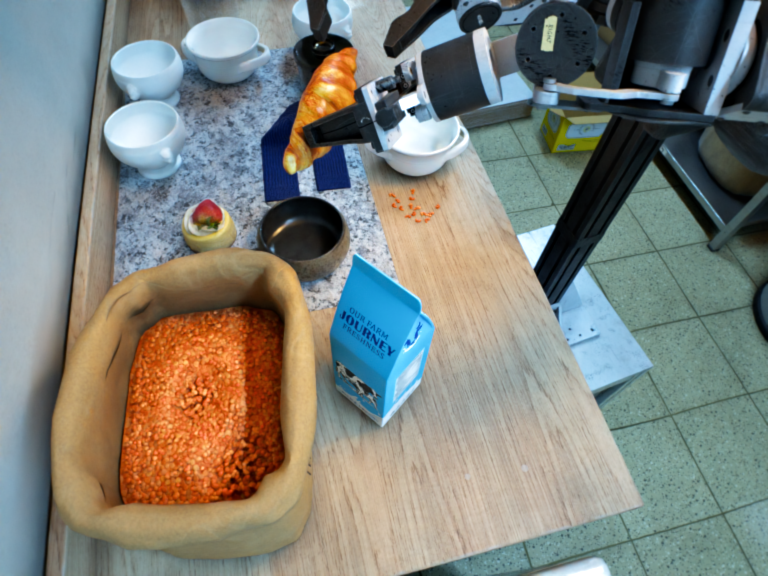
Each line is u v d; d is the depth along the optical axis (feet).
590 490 1.946
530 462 1.998
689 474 4.793
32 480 1.636
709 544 4.460
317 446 2.007
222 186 2.742
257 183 2.762
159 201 2.671
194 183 2.748
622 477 1.976
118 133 2.678
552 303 3.641
